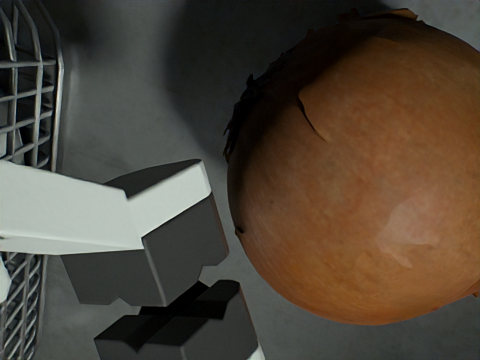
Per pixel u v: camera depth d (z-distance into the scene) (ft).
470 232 0.321
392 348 0.619
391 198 0.312
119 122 0.647
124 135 0.651
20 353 0.741
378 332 0.618
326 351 0.651
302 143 0.333
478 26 0.484
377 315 0.364
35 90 0.584
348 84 0.329
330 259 0.334
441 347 0.597
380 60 0.334
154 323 0.249
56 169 0.704
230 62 0.575
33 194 0.166
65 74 0.652
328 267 0.338
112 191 0.195
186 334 0.224
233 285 0.260
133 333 0.241
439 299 0.360
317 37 0.399
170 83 0.607
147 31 0.597
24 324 0.723
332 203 0.322
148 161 0.651
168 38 0.591
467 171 0.314
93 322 0.770
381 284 0.335
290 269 0.360
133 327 0.246
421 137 0.312
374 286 0.337
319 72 0.345
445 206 0.312
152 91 0.618
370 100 0.320
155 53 0.602
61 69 0.633
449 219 0.314
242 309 0.252
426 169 0.309
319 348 0.653
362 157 0.314
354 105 0.321
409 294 0.342
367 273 0.331
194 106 0.606
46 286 0.780
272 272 0.382
